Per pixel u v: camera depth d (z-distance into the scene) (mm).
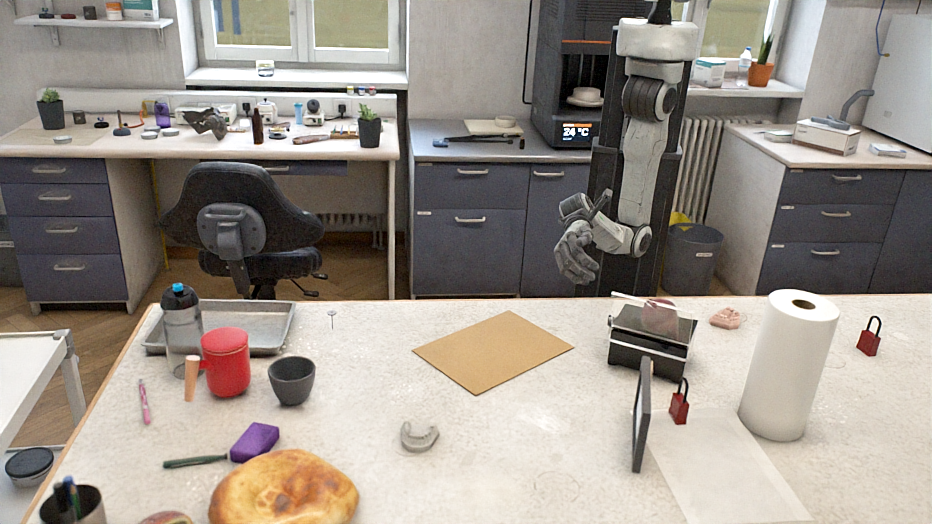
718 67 3781
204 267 2640
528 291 3474
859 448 1319
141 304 3417
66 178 3003
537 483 1201
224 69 3735
